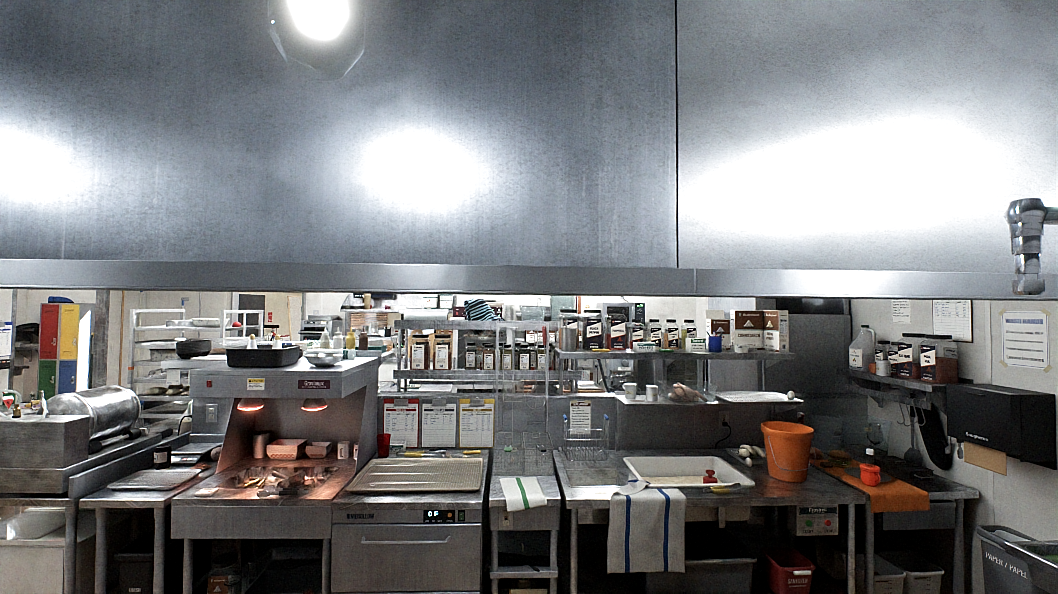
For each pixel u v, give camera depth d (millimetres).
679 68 827
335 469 2545
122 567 2149
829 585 2381
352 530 2075
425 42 808
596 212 810
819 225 828
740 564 2298
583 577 2461
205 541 2530
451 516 2105
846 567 2258
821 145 834
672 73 826
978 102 852
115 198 773
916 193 839
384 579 2073
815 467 2630
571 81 817
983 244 841
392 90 802
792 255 824
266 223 783
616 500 2165
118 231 771
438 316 3189
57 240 766
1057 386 1960
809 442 2386
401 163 798
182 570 2350
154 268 694
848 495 2222
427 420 2893
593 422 2951
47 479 2083
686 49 829
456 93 807
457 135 804
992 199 846
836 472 2536
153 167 778
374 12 806
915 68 849
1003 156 850
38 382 6658
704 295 732
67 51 778
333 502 2074
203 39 790
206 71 788
